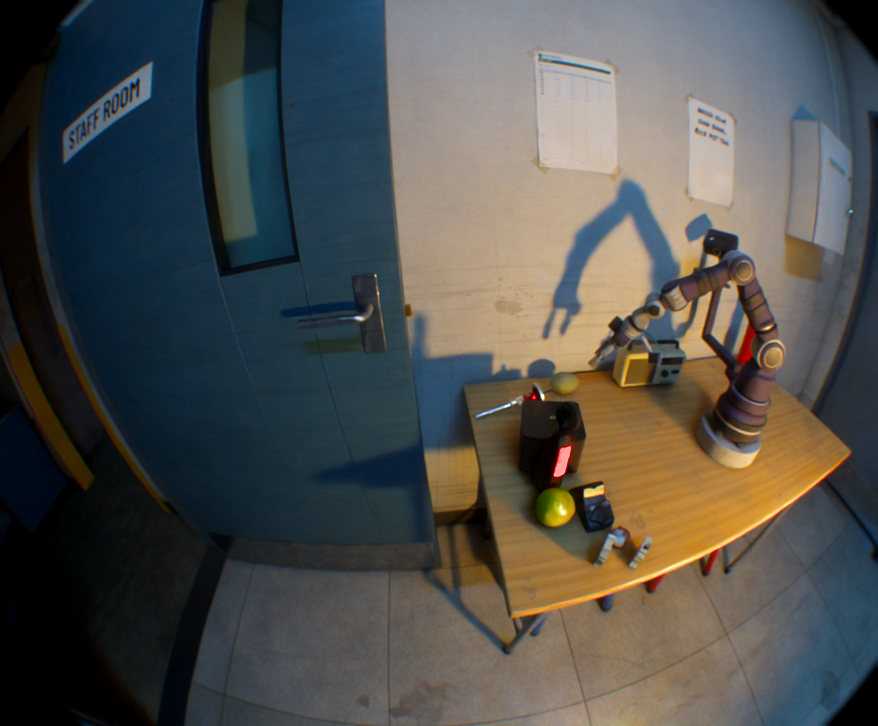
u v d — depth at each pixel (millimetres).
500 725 529
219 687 513
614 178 640
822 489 919
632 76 500
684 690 477
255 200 595
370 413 672
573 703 559
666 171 627
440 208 659
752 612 612
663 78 493
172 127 331
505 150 603
